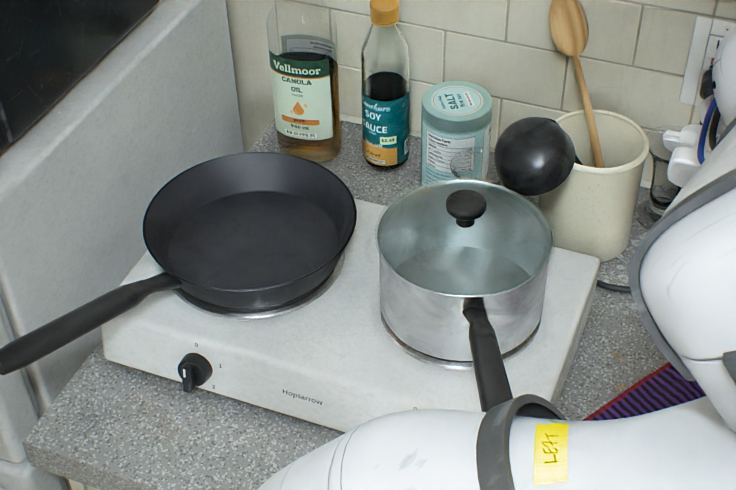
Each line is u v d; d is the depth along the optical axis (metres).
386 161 1.384
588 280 1.143
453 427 0.453
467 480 0.430
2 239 1.059
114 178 1.226
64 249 1.166
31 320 1.140
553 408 0.478
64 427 1.104
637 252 0.387
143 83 1.235
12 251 1.079
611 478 0.412
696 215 0.371
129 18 1.221
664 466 0.404
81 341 1.245
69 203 1.153
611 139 1.264
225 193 1.225
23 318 1.125
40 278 1.137
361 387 1.043
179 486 1.050
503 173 1.090
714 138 0.768
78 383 1.146
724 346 0.357
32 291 1.129
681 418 0.429
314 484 0.462
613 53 1.268
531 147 1.073
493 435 0.432
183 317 1.110
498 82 1.353
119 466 1.068
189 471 1.063
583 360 1.161
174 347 1.106
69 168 1.137
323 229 1.183
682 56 1.238
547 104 1.348
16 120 1.075
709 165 0.424
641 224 1.317
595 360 1.160
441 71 1.374
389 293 1.043
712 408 0.426
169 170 1.342
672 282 0.361
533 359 1.063
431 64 1.373
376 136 1.360
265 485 0.494
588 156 1.290
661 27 1.225
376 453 0.450
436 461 0.438
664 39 1.233
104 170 1.202
